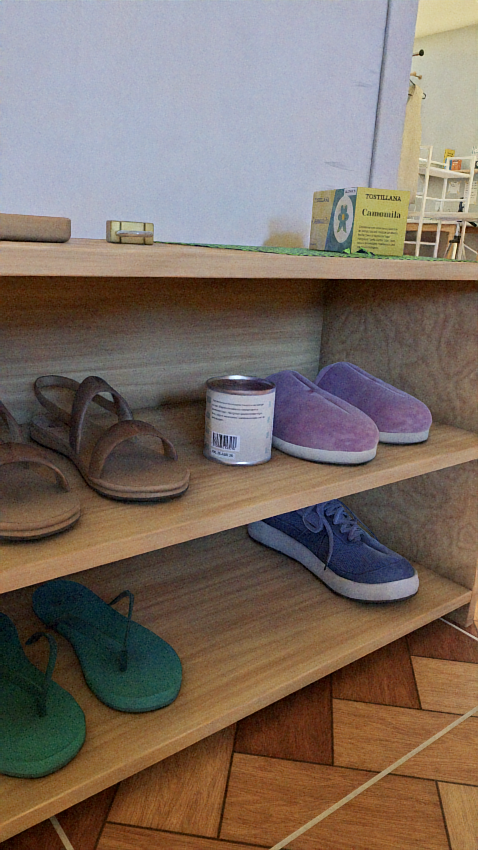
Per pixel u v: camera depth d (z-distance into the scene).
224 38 0.832
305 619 0.810
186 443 0.751
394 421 0.776
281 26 0.879
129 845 0.565
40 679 0.651
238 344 0.965
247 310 0.958
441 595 0.885
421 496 0.950
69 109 0.736
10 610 0.791
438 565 0.943
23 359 0.769
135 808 0.602
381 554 0.865
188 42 0.803
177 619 0.794
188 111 0.827
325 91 0.954
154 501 0.586
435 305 0.890
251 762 0.662
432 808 0.621
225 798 0.618
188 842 0.571
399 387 0.956
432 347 0.902
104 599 0.827
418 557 0.969
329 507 0.921
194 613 0.808
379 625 0.807
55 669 0.691
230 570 0.917
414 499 0.961
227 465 0.688
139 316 0.850
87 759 0.578
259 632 0.778
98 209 0.788
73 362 0.810
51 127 0.729
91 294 0.801
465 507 0.894
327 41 0.933
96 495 0.591
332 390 0.854
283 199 0.958
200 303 0.904
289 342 1.027
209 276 0.497
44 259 0.416
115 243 0.620
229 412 0.672
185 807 0.606
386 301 0.954
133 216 0.818
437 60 6.574
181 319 0.891
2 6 0.669
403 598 0.835
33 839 0.566
